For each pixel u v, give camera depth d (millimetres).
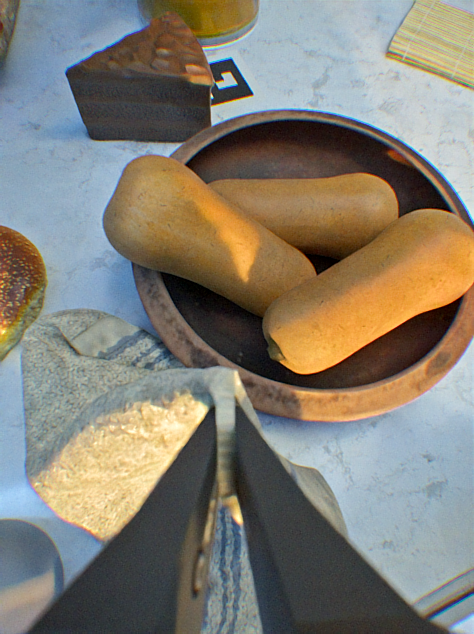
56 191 319
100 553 59
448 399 270
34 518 232
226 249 209
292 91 374
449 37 403
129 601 51
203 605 79
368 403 215
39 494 202
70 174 326
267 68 384
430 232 210
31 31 392
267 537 61
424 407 267
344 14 423
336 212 245
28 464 213
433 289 209
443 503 245
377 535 237
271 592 61
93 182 324
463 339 232
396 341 266
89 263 296
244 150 310
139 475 194
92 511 210
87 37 391
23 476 240
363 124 292
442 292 213
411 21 407
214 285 226
